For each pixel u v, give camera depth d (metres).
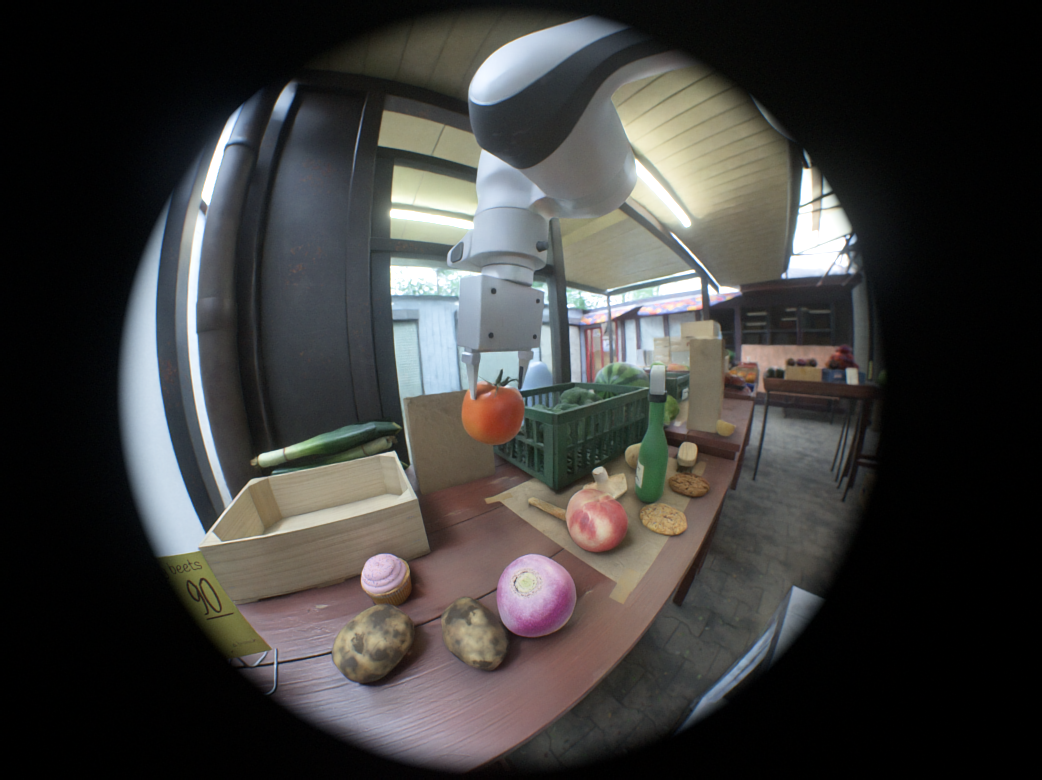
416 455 0.449
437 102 0.543
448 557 0.291
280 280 0.447
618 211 1.407
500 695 0.115
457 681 0.127
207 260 0.261
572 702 0.103
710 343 0.519
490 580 0.250
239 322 0.381
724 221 1.300
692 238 1.680
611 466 0.523
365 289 0.549
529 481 0.498
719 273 2.440
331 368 0.548
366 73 0.379
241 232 0.343
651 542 0.274
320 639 0.143
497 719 0.094
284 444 0.489
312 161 0.419
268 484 0.314
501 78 0.075
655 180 0.999
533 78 0.071
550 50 0.059
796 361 1.224
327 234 0.493
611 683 0.461
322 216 0.475
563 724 0.352
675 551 0.246
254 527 0.256
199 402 1.179
